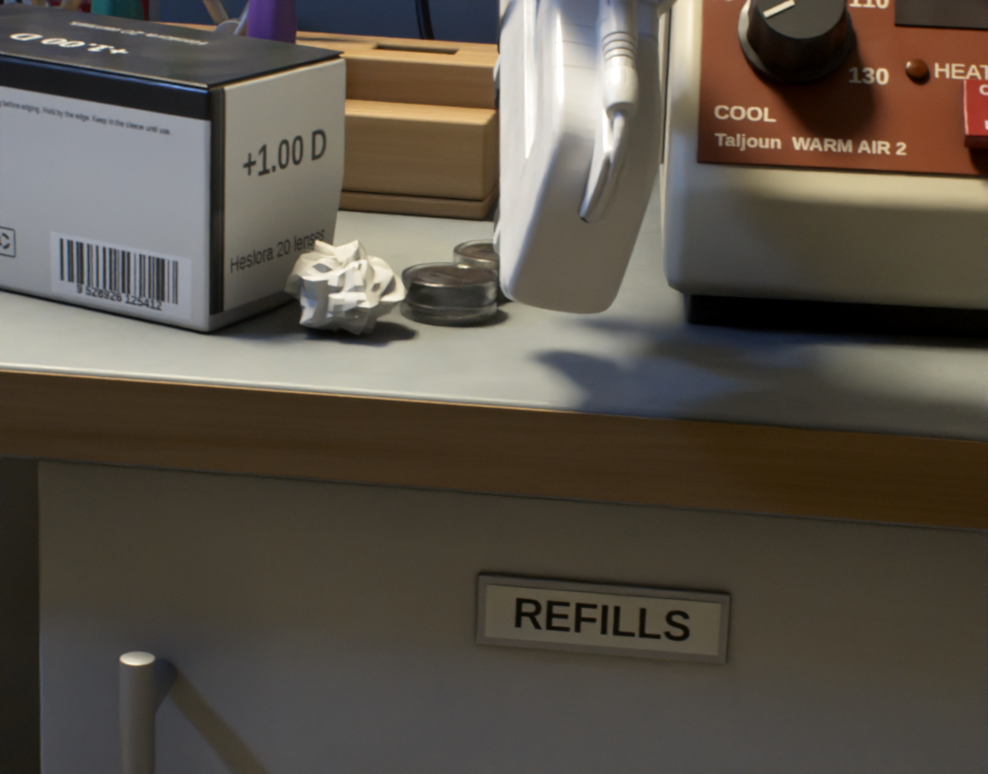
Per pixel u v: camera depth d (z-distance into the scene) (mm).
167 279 971
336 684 965
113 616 967
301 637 961
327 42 1189
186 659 969
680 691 950
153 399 922
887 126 990
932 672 938
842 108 993
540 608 946
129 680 925
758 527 932
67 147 980
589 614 944
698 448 905
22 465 1506
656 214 1171
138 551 960
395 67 1162
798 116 992
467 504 942
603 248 854
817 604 937
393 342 969
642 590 940
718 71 1000
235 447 923
